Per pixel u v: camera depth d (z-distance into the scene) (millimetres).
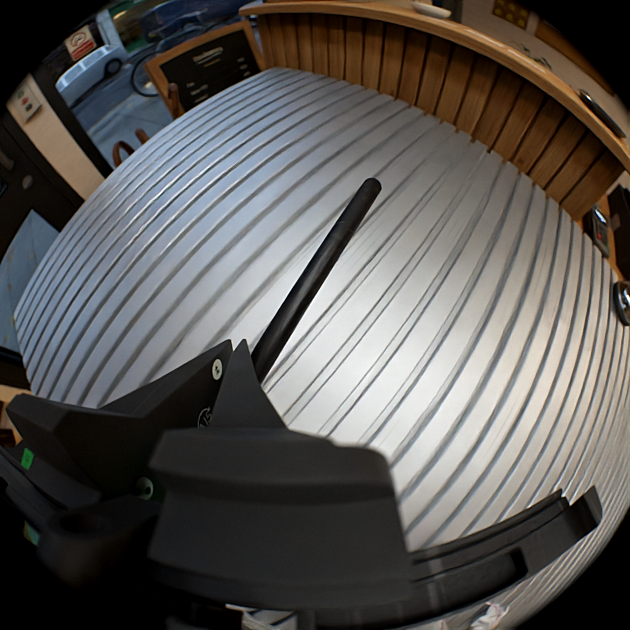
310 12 298
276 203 309
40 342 262
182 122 393
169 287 274
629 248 335
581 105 152
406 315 253
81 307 276
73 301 285
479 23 756
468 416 220
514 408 217
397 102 374
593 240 390
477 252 271
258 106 380
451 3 640
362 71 452
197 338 255
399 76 409
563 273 260
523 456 199
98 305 274
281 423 50
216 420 50
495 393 224
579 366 220
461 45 227
